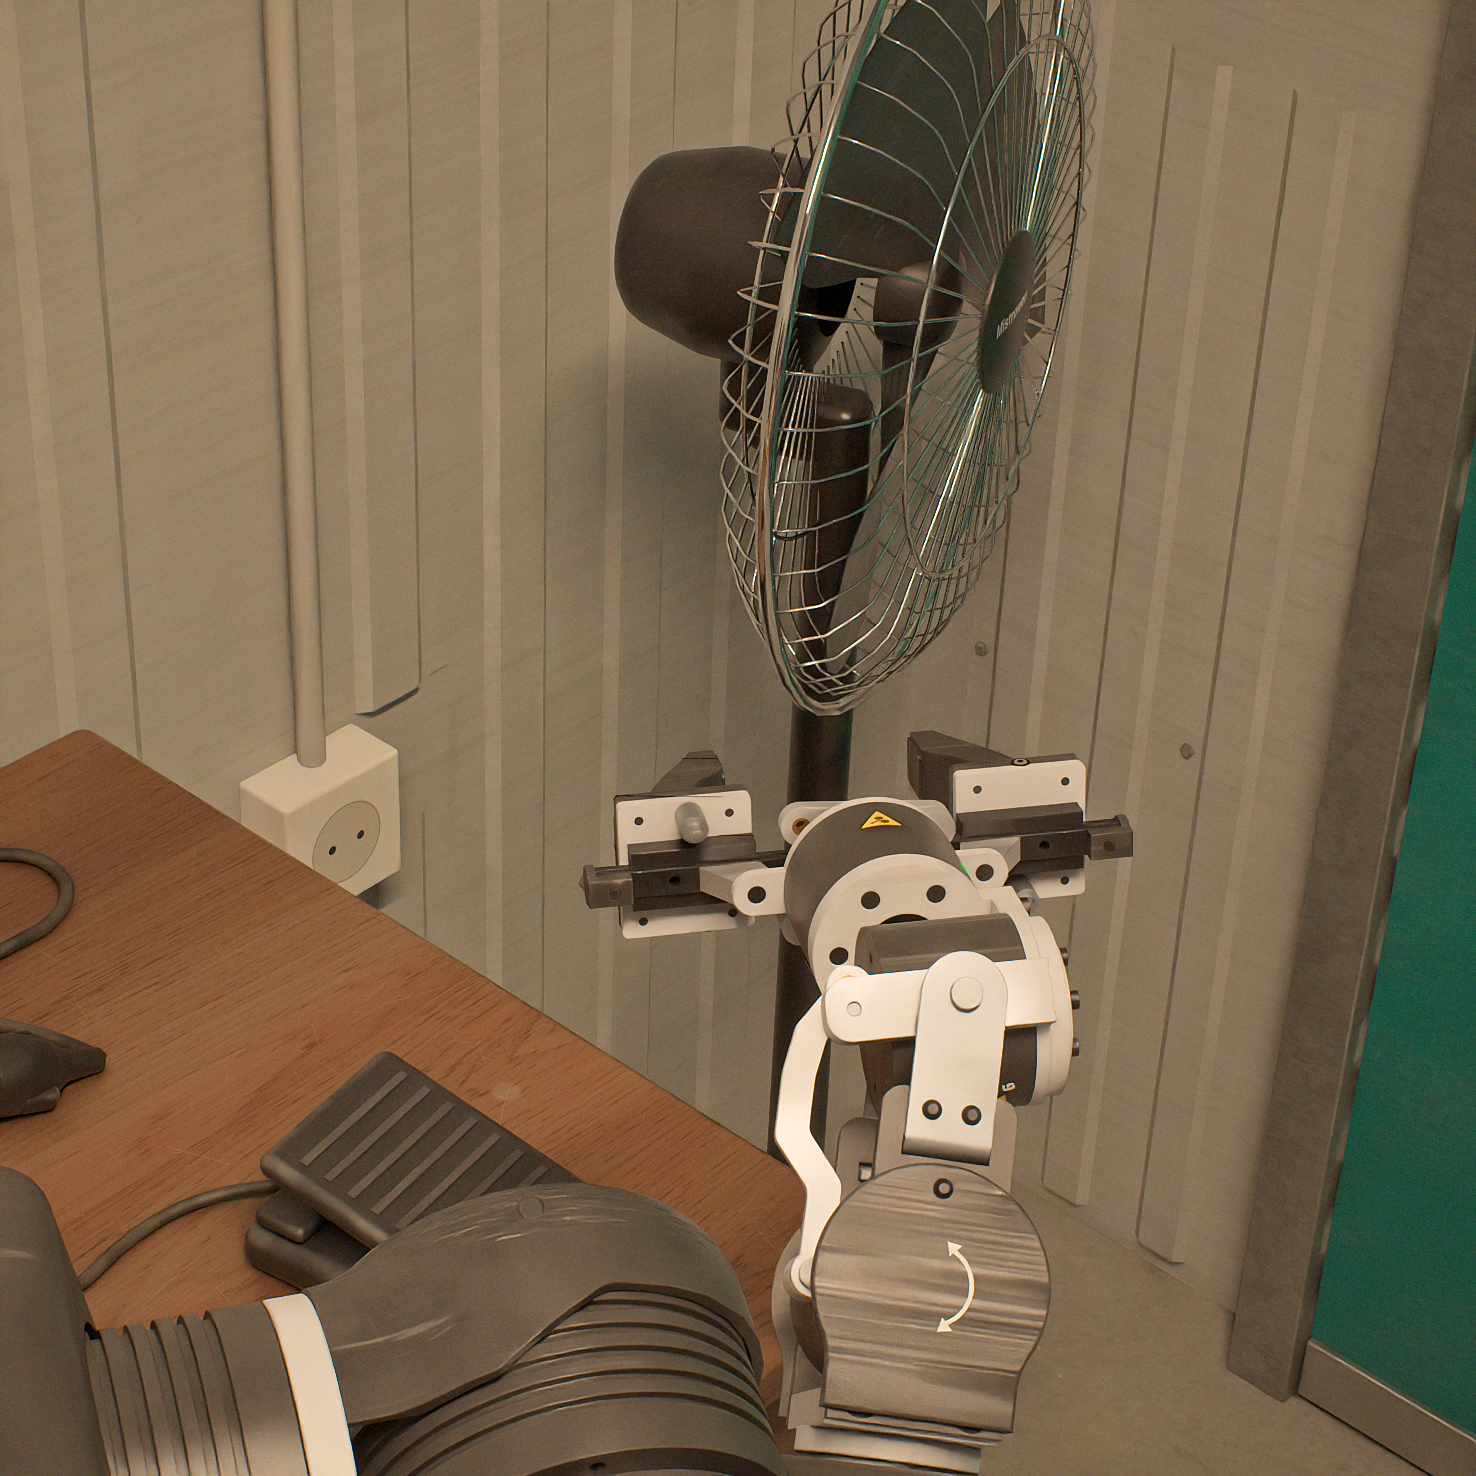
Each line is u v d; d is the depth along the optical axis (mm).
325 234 1725
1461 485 1996
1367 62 1962
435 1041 1523
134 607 1731
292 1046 1516
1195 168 2070
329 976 1558
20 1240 717
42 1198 736
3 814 1651
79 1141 1459
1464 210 1896
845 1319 916
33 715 1708
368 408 1795
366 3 1671
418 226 1775
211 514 1748
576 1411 718
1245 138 2042
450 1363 726
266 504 1776
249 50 1635
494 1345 726
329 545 1825
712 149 1651
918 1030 936
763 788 2255
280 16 1613
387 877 1975
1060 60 1629
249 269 1696
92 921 1585
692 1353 742
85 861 1623
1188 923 2341
